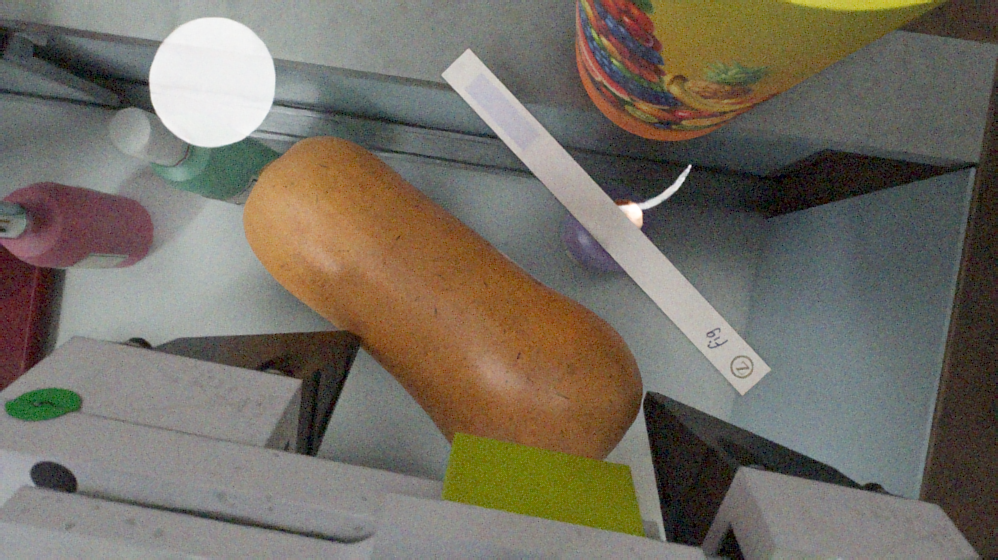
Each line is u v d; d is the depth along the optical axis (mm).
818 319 322
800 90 225
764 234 420
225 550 83
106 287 447
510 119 216
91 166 446
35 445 91
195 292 444
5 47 339
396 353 174
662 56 133
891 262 264
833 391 295
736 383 214
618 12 131
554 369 163
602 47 159
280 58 234
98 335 447
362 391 439
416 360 172
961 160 223
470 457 93
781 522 112
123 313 446
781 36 104
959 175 229
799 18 96
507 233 433
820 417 303
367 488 97
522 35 230
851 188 314
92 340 116
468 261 176
